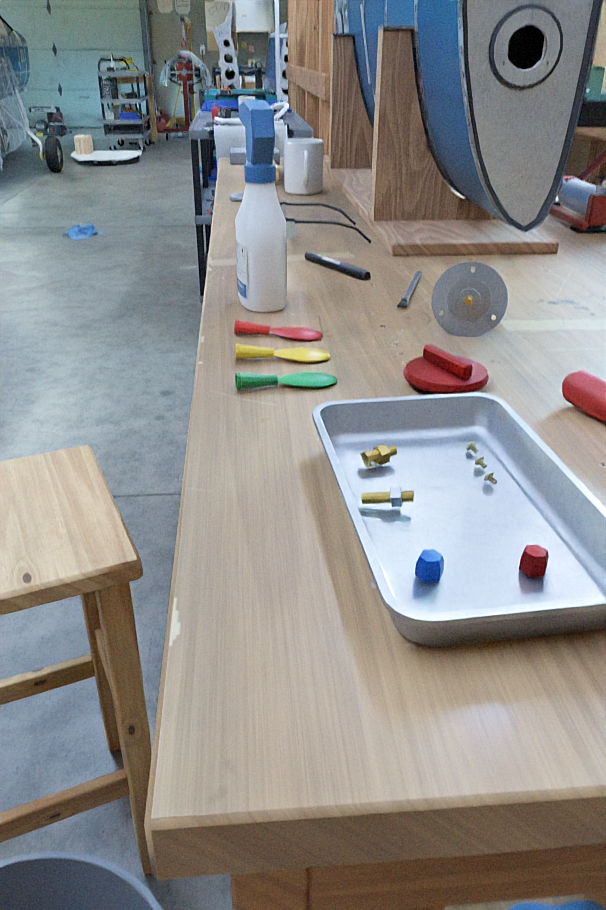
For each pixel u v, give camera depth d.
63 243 4.827
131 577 0.866
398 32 1.078
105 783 1.035
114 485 2.164
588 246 1.135
